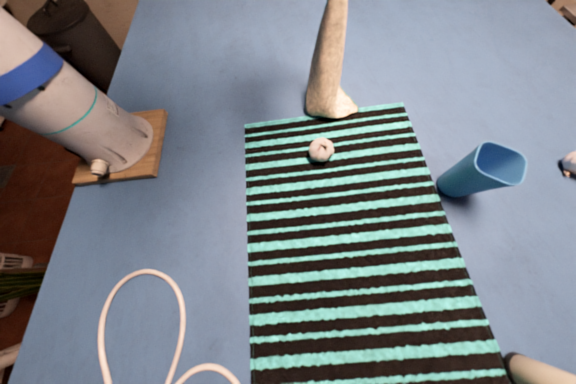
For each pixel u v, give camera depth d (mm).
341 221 355
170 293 335
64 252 377
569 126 395
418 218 346
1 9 235
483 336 279
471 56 487
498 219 339
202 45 587
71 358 311
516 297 296
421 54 503
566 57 462
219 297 327
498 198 353
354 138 419
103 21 1443
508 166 294
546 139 388
